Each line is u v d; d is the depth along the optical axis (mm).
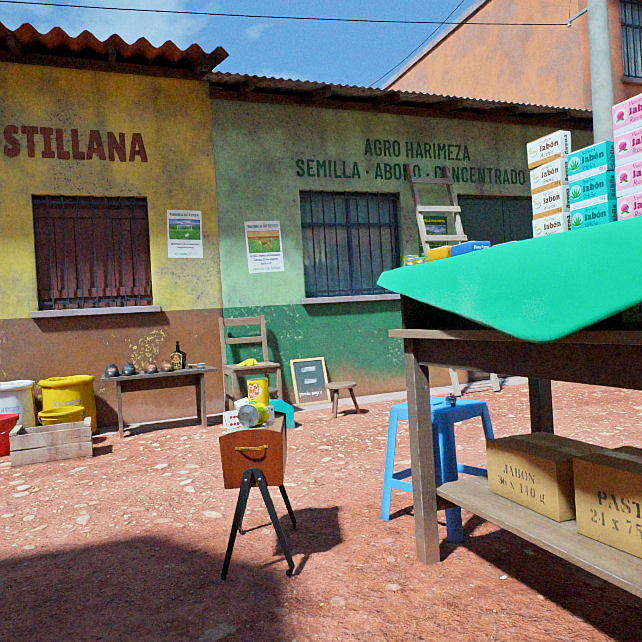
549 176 1192
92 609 1600
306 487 2617
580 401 4421
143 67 4706
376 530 2055
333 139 5359
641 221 913
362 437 3625
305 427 4060
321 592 1621
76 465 3340
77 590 1727
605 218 1063
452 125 5860
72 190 4511
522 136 6194
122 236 4662
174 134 4816
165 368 4200
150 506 2492
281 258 5139
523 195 6193
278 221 5136
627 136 1010
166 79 4800
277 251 5127
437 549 1756
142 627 1486
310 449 3369
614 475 1253
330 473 2847
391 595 1583
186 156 4850
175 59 4723
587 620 1395
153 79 4761
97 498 2647
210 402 4879
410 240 5644
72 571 1868
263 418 1864
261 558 1877
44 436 3411
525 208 6278
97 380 4551
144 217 4767
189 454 3416
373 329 5473
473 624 1410
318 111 5307
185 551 1975
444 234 5789
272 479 1738
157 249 4743
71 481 2989
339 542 1968
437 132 5790
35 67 4434
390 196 5673
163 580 1760
